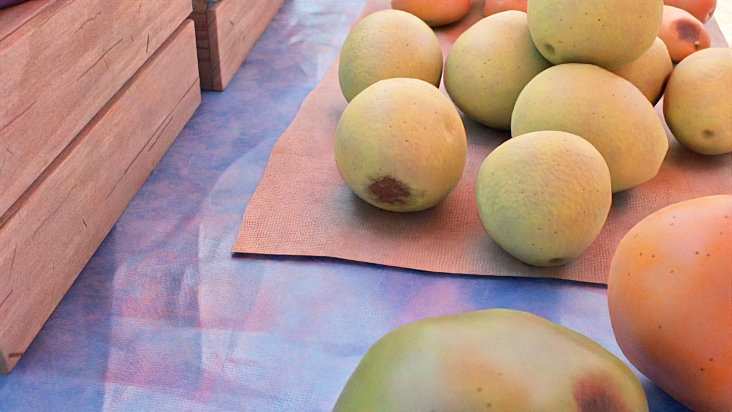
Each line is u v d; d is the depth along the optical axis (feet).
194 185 2.469
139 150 2.409
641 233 1.673
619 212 2.384
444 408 1.172
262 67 3.205
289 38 3.462
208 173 2.530
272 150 2.628
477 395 1.177
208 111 2.884
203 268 2.130
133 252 2.181
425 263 2.151
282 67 3.209
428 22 3.510
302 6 3.800
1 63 1.650
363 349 1.891
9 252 1.747
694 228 1.584
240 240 2.220
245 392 1.769
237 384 1.788
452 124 2.232
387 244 2.222
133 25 2.281
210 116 2.852
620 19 2.313
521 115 2.368
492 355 1.240
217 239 2.241
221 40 2.937
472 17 3.706
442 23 3.532
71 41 1.934
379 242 2.229
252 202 2.381
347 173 2.240
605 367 1.332
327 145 2.681
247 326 1.948
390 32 2.635
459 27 3.597
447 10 3.481
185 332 1.923
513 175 2.012
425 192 2.195
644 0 2.320
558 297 2.067
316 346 1.896
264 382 1.796
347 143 2.202
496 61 2.561
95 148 2.118
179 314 1.975
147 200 2.393
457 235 2.271
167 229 2.273
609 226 2.326
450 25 3.616
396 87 2.200
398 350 1.280
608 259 2.190
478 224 2.319
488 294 2.069
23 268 1.811
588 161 2.014
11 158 1.722
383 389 1.227
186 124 2.797
